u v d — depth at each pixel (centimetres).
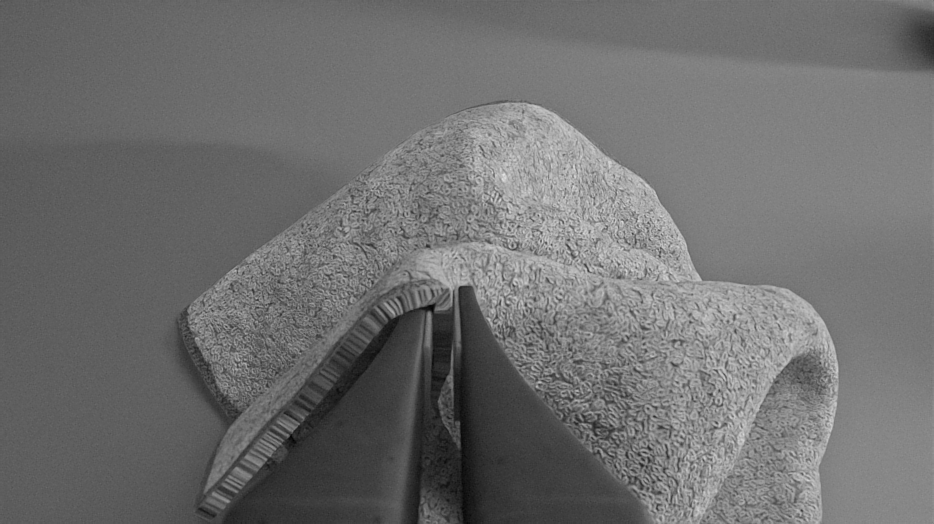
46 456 17.6
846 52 28.1
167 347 19.5
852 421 18.5
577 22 29.0
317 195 23.0
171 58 27.2
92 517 16.7
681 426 12.9
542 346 13.7
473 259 13.1
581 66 27.2
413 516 6.8
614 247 17.2
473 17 29.1
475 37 28.2
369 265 16.1
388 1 29.7
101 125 24.9
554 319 13.6
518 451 7.2
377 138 24.7
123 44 27.7
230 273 18.7
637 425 13.0
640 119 25.5
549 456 7.1
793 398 16.1
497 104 19.9
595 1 29.9
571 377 13.5
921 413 18.7
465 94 26.1
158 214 22.4
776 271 21.4
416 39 28.1
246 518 6.0
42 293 20.5
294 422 11.6
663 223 20.1
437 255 13.0
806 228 22.5
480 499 6.5
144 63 27.0
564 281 13.8
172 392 18.7
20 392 18.6
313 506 6.2
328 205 17.5
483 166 15.8
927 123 25.6
